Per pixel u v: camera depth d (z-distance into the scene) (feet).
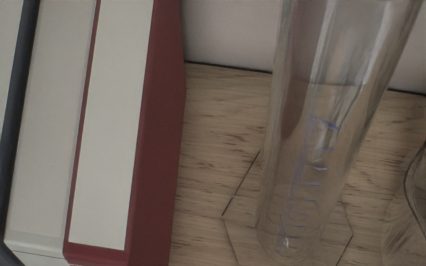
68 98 1.391
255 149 2.087
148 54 1.339
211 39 2.036
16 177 1.357
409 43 1.904
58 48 1.414
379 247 2.019
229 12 1.902
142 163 1.327
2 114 1.350
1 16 1.395
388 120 2.102
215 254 2.020
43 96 1.392
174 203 2.043
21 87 1.407
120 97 1.320
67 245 1.261
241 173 2.071
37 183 1.353
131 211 1.274
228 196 2.057
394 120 2.102
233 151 2.086
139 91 1.322
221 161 2.080
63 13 1.431
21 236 1.332
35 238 1.331
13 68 1.372
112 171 1.289
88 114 1.313
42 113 1.384
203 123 2.106
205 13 1.922
